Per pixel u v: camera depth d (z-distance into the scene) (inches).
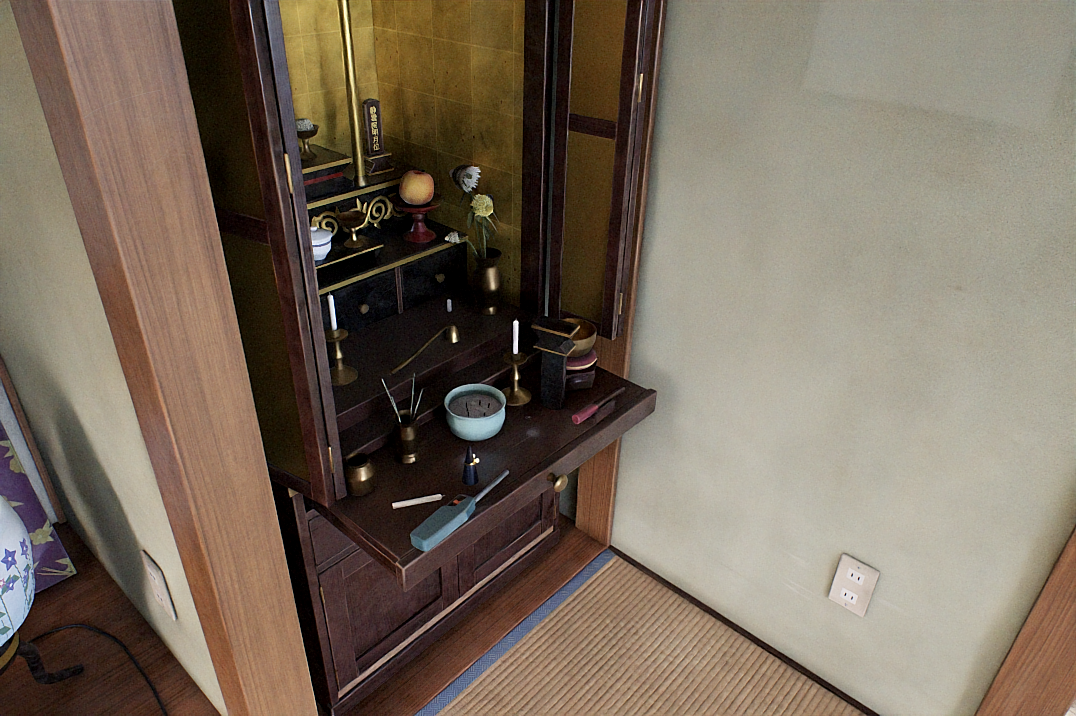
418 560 45.31
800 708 64.61
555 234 61.73
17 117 36.44
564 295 64.10
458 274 69.84
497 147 62.12
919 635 58.56
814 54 47.81
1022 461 48.44
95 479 57.23
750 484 64.41
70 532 74.18
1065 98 40.01
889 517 56.50
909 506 55.04
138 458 45.49
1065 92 39.91
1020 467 48.66
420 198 64.71
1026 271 44.27
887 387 52.78
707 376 63.22
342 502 49.25
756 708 64.51
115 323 35.89
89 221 32.80
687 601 74.25
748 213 55.06
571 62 54.53
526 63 56.79
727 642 70.22
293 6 60.96
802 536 62.70
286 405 42.71
